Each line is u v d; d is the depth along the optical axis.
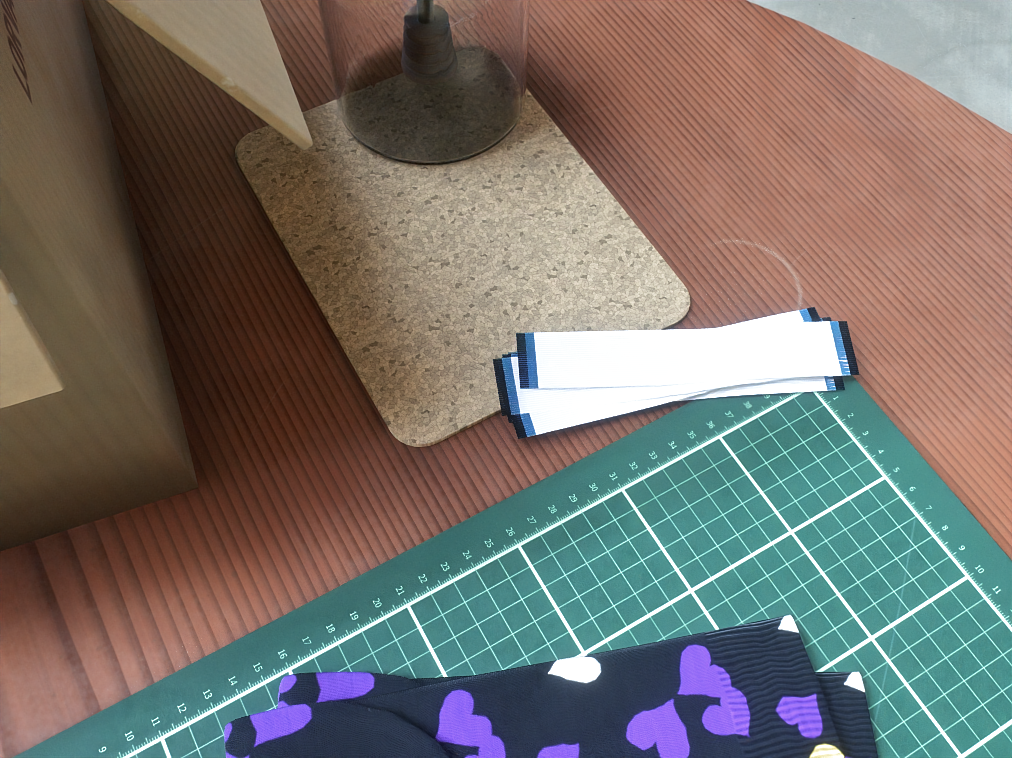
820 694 0.366
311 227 0.478
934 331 0.457
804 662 0.373
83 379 0.325
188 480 0.404
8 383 0.249
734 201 0.495
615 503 0.408
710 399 0.434
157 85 0.529
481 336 0.448
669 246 0.480
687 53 0.548
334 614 0.383
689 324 0.457
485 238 0.476
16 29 0.331
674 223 0.487
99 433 0.354
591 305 0.457
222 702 0.365
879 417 0.430
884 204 0.495
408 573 0.391
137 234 0.476
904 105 0.531
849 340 0.441
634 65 0.543
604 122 0.521
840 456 0.420
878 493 0.412
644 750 0.355
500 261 0.469
